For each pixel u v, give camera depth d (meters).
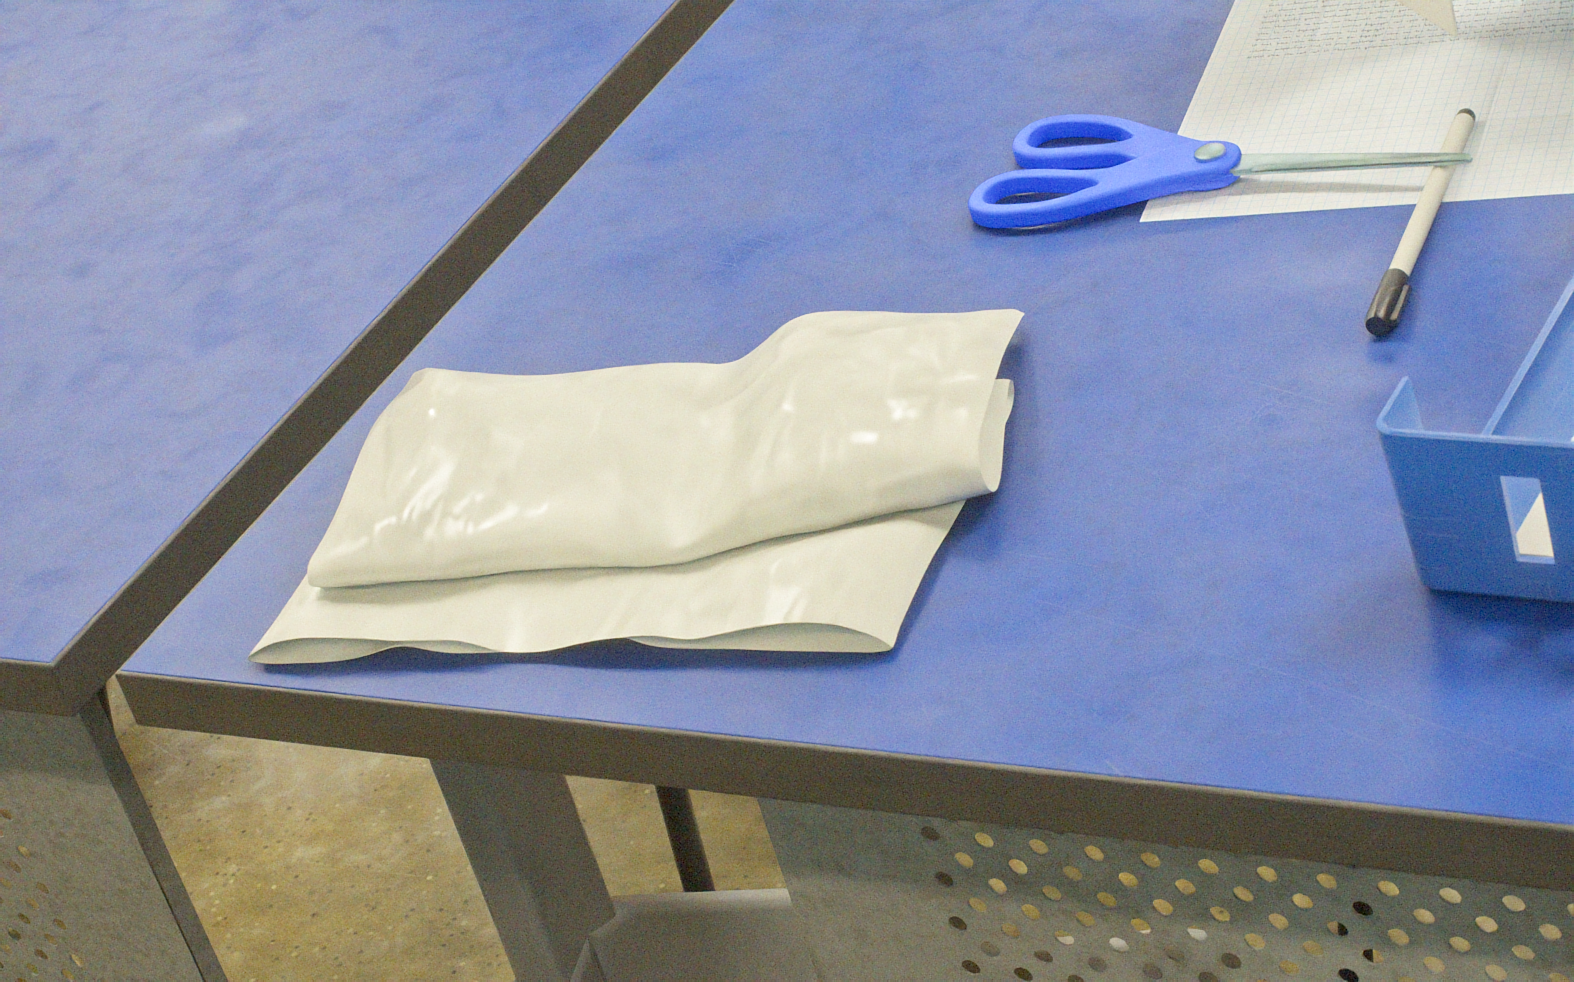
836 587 1.145
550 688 1.166
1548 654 1.041
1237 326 1.243
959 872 1.313
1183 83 1.411
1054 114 1.418
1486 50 1.366
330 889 2.383
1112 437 1.204
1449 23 1.382
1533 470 1.028
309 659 1.219
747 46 1.552
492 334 1.388
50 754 1.545
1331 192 1.305
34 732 1.540
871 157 1.429
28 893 1.623
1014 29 1.494
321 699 1.201
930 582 1.159
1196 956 1.280
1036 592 1.138
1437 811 0.995
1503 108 1.324
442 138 1.556
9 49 1.787
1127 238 1.317
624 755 1.144
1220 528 1.141
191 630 1.259
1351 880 1.220
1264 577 1.111
